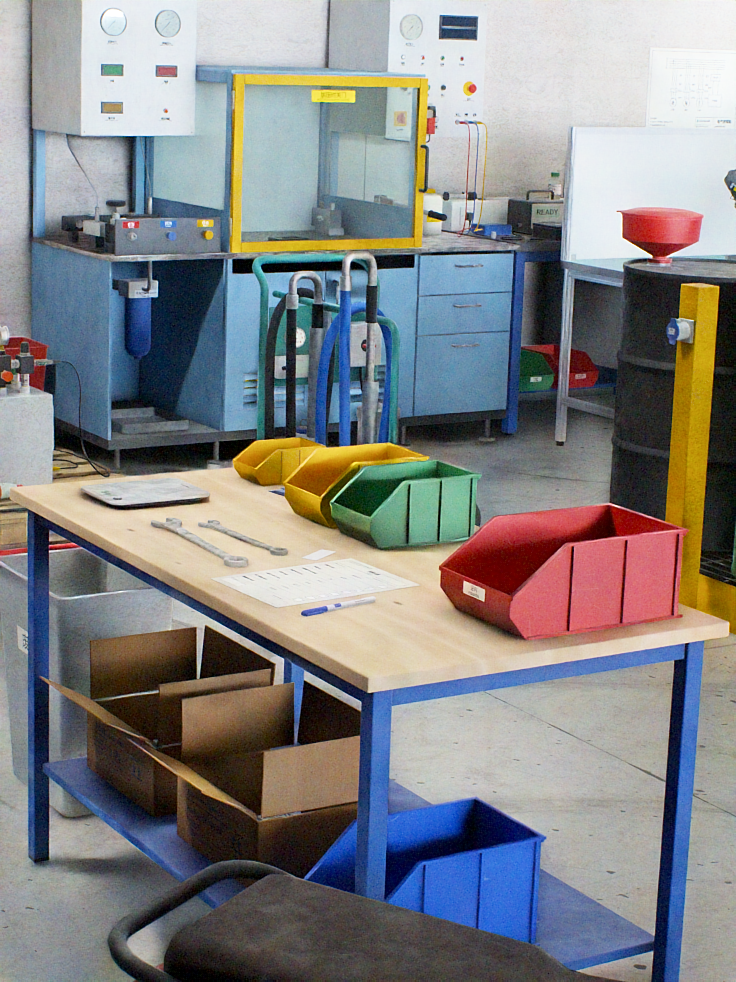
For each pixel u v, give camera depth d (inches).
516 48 380.63
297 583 139.89
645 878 172.42
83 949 155.56
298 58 357.70
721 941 160.69
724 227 366.60
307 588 138.72
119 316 348.66
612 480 266.93
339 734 153.87
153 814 158.91
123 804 161.35
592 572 130.42
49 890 165.97
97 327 318.55
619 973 154.60
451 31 348.29
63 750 179.58
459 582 132.13
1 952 154.54
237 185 319.17
